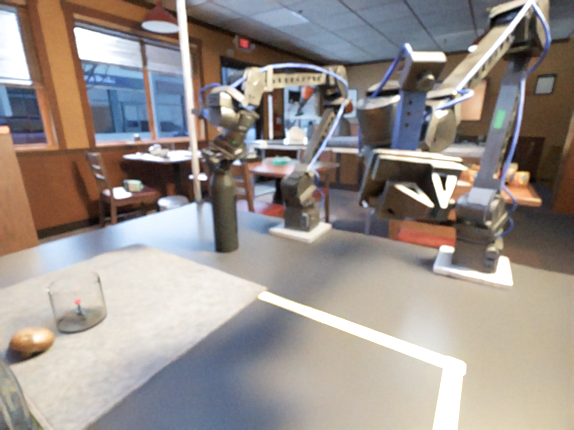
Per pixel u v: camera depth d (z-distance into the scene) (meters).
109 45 3.140
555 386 0.428
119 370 0.452
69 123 2.953
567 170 3.593
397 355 0.486
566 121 5.082
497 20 0.577
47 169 2.865
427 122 0.385
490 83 5.528
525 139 5.437
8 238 1.281
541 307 0.611
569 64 4.899
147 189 2.927
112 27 3.131
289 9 3.612
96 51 3.049
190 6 3.506
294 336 0.530
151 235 1.012
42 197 2.868
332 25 4.200
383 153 0.324
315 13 3.739
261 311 0.600
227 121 0.691
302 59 6.124
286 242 0.949
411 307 0.612
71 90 2.922
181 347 0.498
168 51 3.718
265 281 0.715
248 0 3.340
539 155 5.384
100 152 3.229
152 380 0.440
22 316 0.580
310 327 0.553
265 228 1.077
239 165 1.905
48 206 2.919
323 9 3.609
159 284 0.695
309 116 6.733
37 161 2.789
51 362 0.467
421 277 0.731
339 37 4.792
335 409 0.394
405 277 0.731
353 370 0.456
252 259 0.831
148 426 0.373
